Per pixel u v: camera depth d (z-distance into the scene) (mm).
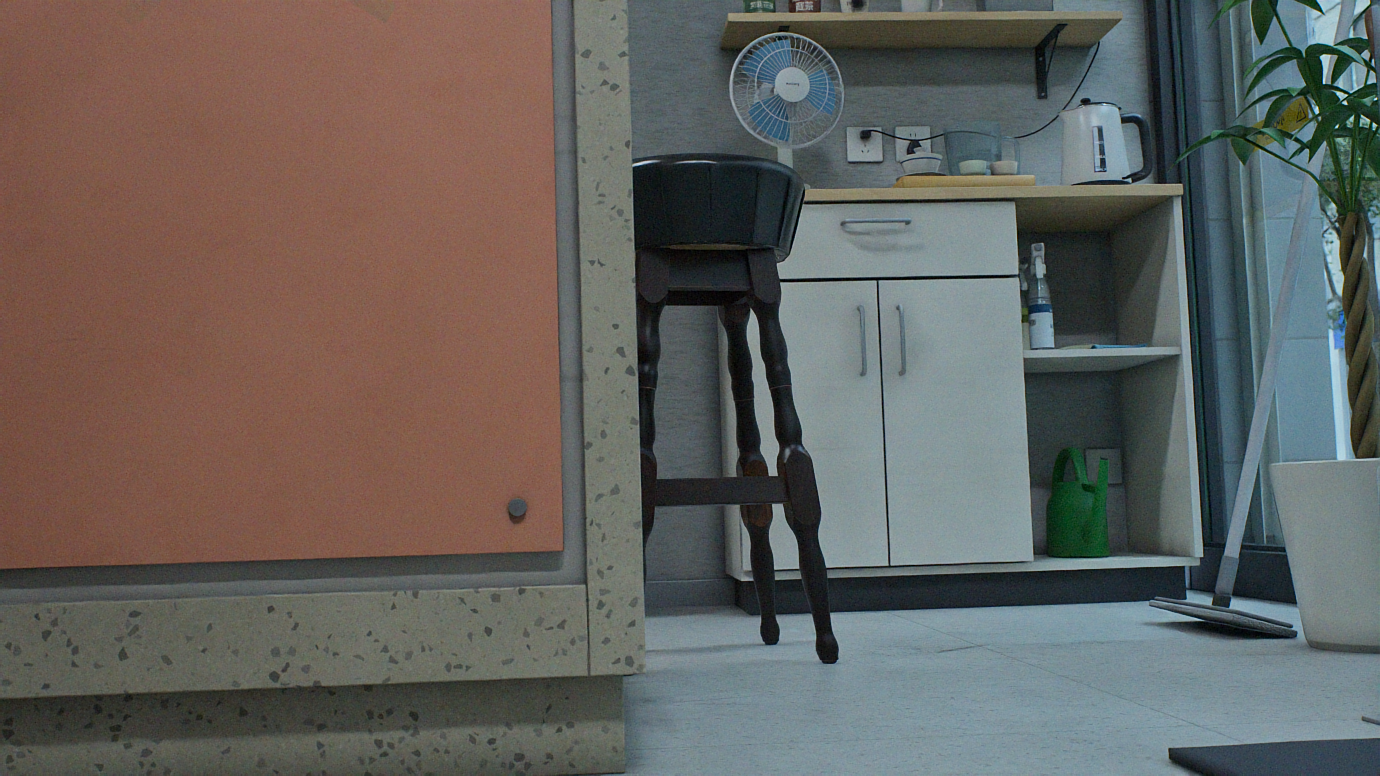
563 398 1242
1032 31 3280
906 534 2886
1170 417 3031
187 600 1188
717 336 3285
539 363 1232
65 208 1217
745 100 3340
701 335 3283
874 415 2904
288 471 1209
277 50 1241
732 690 1748
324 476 1211
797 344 2906
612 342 1231
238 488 1205
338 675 1190
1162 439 3077
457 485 1218
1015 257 2954
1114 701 1559
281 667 1188
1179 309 2971
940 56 3383
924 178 2989
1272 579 2863
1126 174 3091
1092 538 3024
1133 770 1171
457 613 1202
